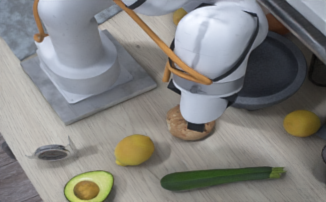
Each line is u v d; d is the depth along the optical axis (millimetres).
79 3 816
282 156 981
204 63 580
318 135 990
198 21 563
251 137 1003
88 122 1023
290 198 937
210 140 1000
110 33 1117
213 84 599
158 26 1146
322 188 946
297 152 985
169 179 920
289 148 990
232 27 558
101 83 1005
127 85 1046
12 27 1143
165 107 1039
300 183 952
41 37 891
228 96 618
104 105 1024
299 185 950
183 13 1083
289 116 963
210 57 572
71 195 910
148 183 956
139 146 926
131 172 968
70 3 811
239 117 1026
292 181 954
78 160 981
